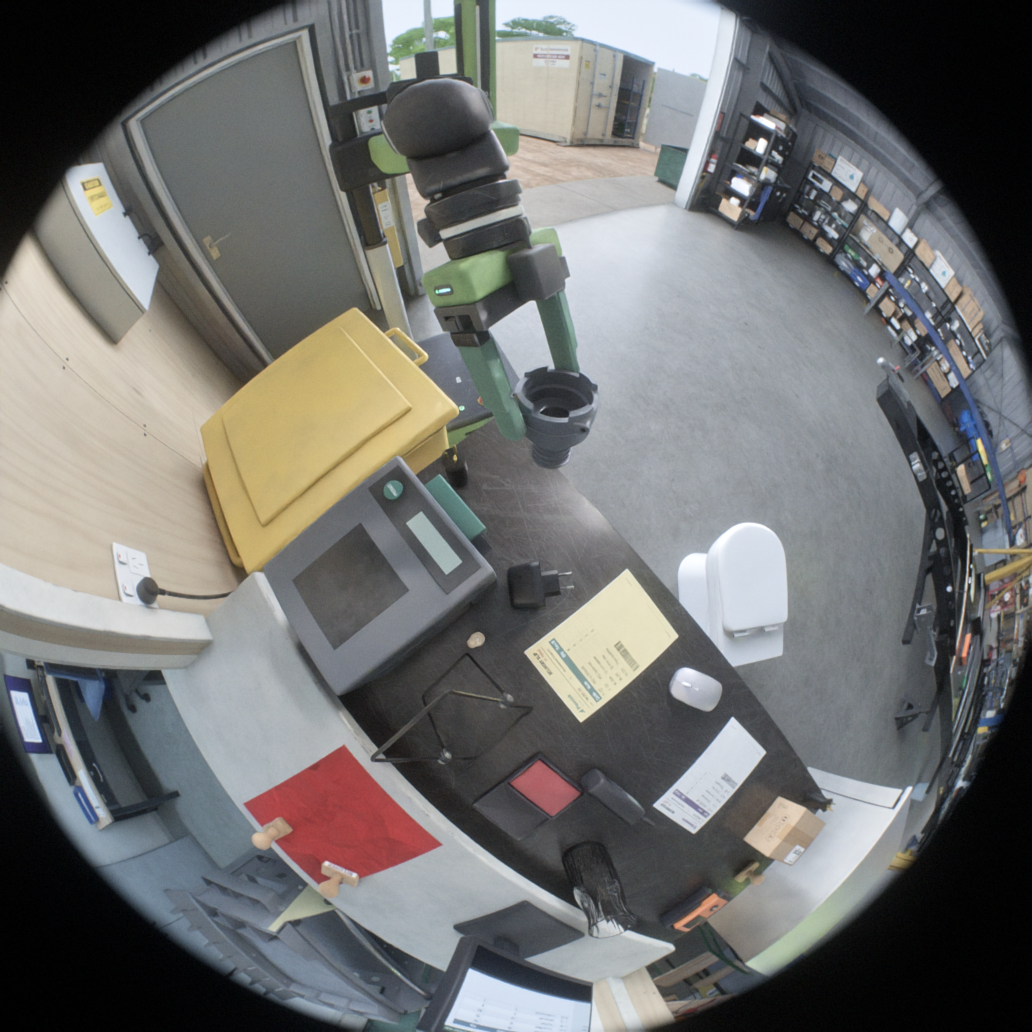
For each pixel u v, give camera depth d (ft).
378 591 1.167
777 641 3.061
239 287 3.925
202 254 2.845
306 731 1.205
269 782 1.079
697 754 1.368
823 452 5.451
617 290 6.744
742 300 7.050
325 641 1.103
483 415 4.511
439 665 1.576
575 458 5.278
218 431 2.146
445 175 0.467
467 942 0.520
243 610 1.383
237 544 1.851
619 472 5.206
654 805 1.270
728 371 6.024
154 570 1.166
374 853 0.983
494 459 1.934
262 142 1.983
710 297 6.929
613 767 1.380
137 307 1.317
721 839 1.107
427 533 1.236
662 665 1.559
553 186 9.188
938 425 6.519
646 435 5.433
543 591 1.442
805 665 4.042
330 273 5.098
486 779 1.372
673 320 6.468
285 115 1.773
